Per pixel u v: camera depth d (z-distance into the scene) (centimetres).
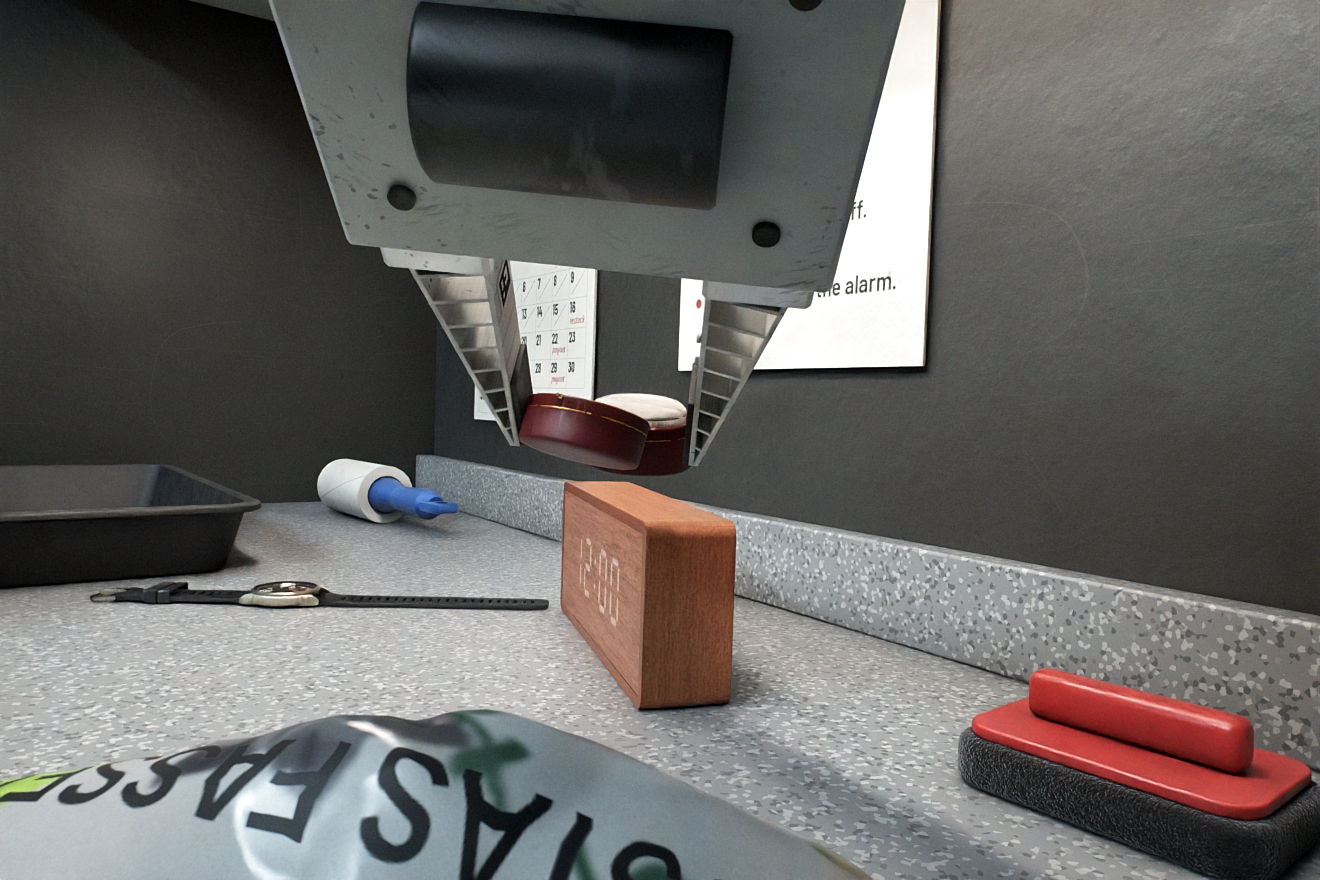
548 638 45.4
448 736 12.3
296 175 96.7
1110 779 25.7
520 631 46.6
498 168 17.1
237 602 50.2
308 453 98.8
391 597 52.2
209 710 33.7
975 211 45.2
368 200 20.2
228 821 11.4
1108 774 25.8
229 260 93.6
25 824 12.0
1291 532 33.8
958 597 43.3
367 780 11.6
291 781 11.8
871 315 50.0
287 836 11.3
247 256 94.5
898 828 26.0
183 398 91.8
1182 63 37.1
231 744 12.8
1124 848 25.2
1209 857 23.5
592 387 75.2
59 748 29.7
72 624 45.1
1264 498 34.5
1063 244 41.3
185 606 49.6
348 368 100.7
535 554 69.9
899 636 46.3
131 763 12.8
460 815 11.4
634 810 12.3
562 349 79.3
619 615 38.4
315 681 37.4
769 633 47.9
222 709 33.8
